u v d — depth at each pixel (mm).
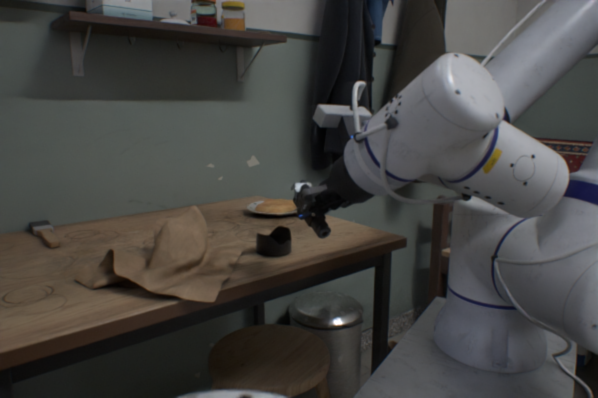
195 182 1360
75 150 1141
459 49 2087
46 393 1186
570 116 2208
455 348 824
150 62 1224
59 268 843
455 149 526
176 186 1324
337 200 694
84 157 1157
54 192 1126
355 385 1536
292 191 1599
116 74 1174
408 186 2005
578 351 1802
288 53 1499
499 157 544
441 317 905
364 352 1954
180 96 1291
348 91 1456
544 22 733
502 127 552
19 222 1088
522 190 569
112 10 1010
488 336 795
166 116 1274
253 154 1474
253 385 979
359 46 1460
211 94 1349
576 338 614
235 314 1525
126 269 767
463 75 496
